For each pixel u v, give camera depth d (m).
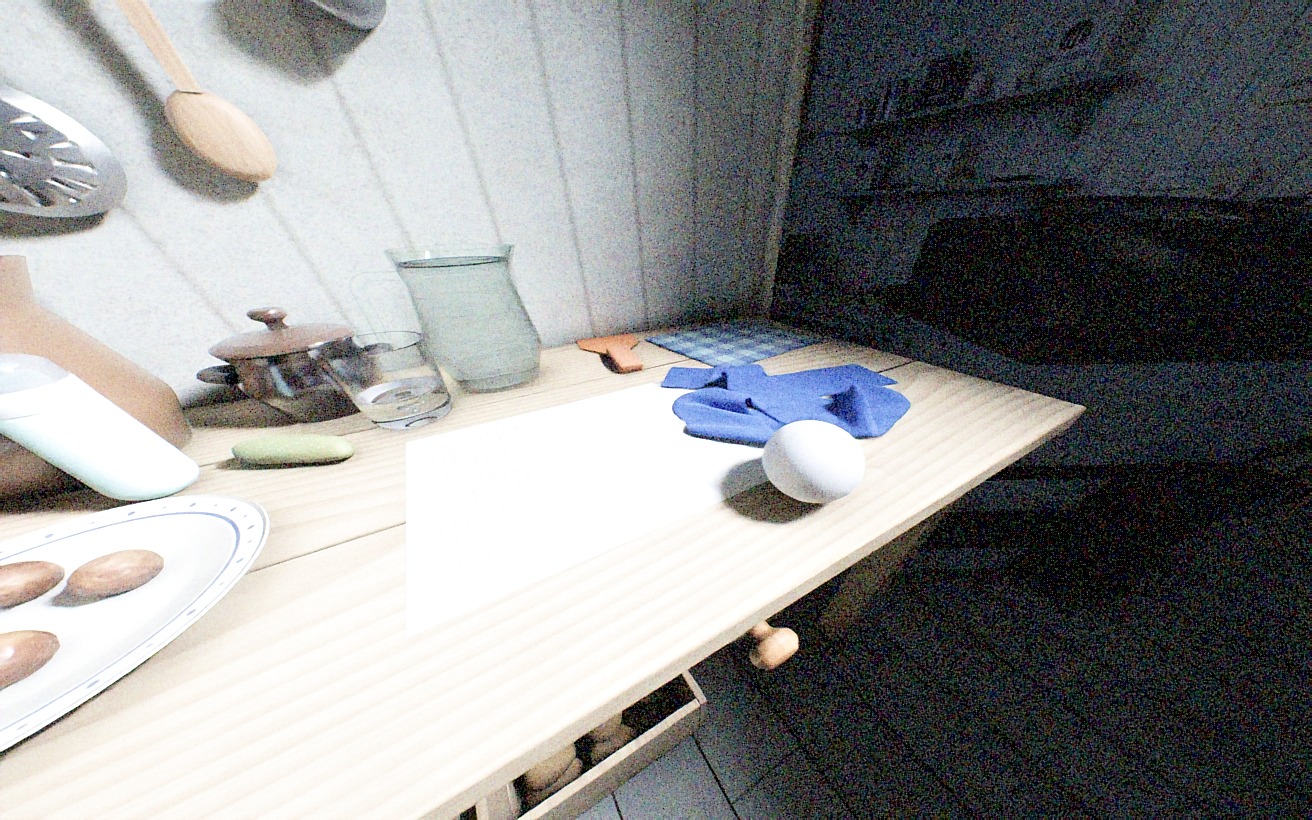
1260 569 0.912
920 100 1.454
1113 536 0.722
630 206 0.506
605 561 0.210
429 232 0.416
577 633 0.174
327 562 0.213
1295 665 0.722
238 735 0.142
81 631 0.174
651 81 0.436
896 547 0.528
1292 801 0.559
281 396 0.327
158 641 0.160
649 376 0.450
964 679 0.713
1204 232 0.501
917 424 0.336
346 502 0.259
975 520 0.763
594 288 0.547
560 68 0.391
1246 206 0.555
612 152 0.459
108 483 0.240
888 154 1.650
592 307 0.563
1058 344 0.487
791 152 0.561
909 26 1.489
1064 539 0.813
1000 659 0.743
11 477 0.251
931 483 0.263
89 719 0.147
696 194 0.541
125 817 0.123
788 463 0.224
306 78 0.316
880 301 1.725
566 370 0.473
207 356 0.385
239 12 0.284
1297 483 0.602
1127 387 0.541
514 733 0.140
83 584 0.178
